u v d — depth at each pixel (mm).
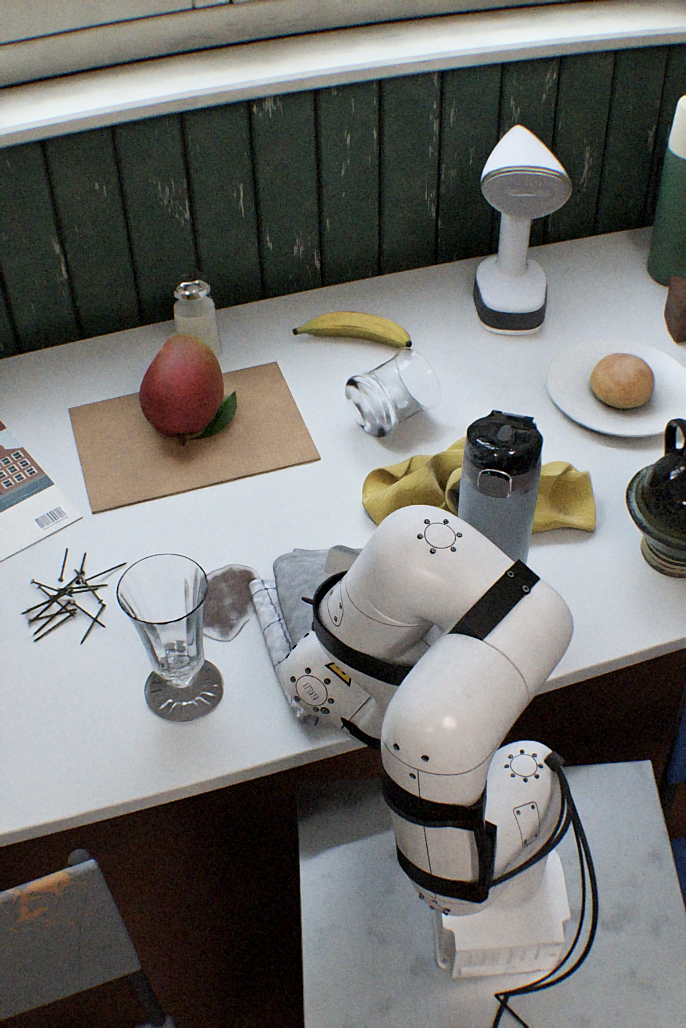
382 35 1546
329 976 1096
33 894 1000
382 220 1715
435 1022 1060
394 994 1081
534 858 856
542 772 937
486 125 1647
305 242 1696
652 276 1729
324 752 1179
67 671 1241
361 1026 1059
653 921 1126
